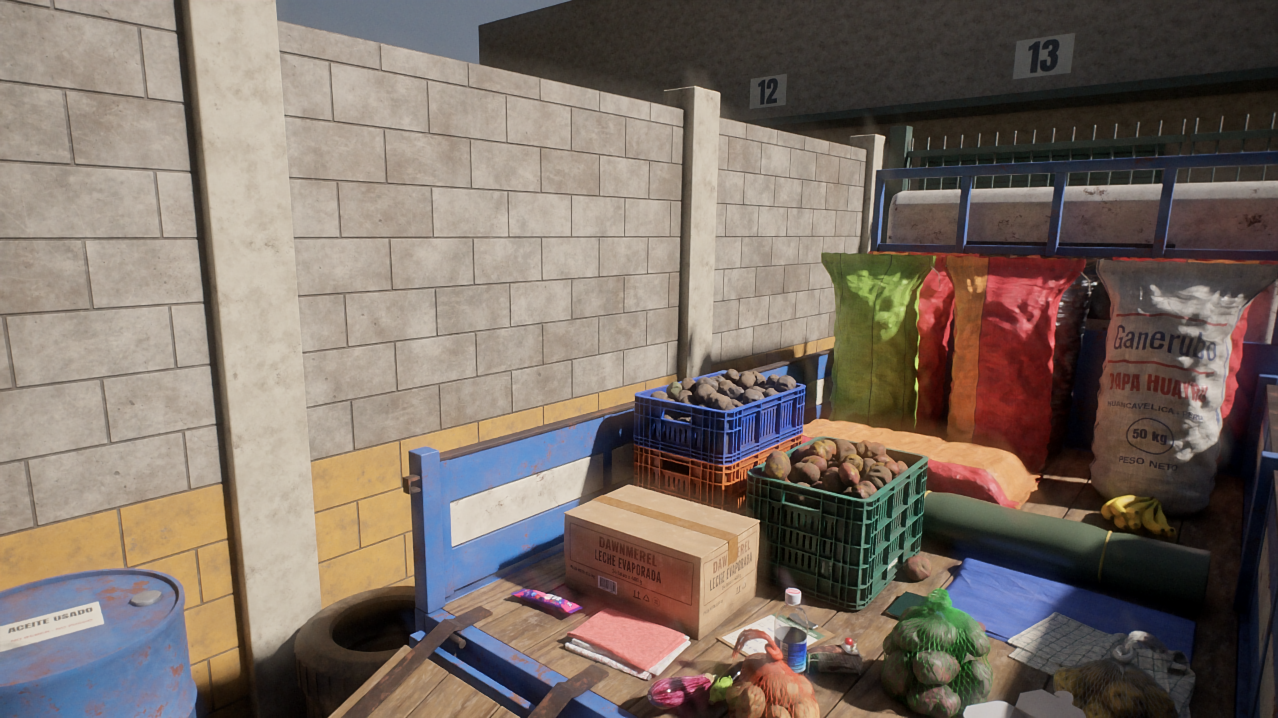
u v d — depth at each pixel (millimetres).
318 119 2532
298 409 2548
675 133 4051
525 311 3377
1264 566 1708
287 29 2410
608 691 1586
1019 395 2834
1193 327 2480
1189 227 3138
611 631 1781
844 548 1915
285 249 2441
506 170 3183
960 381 2983
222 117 2241
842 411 3309
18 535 2041
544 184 3363
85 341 2100
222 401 2394
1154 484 2570
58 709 1613
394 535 2992
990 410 2888
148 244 2188
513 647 1752
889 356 3143
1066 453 3329
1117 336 2644
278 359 2472
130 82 2100
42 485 2068
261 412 2452
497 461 2051
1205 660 1720
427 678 1697
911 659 1534
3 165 1913
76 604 1916
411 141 2813
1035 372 2819
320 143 2544
